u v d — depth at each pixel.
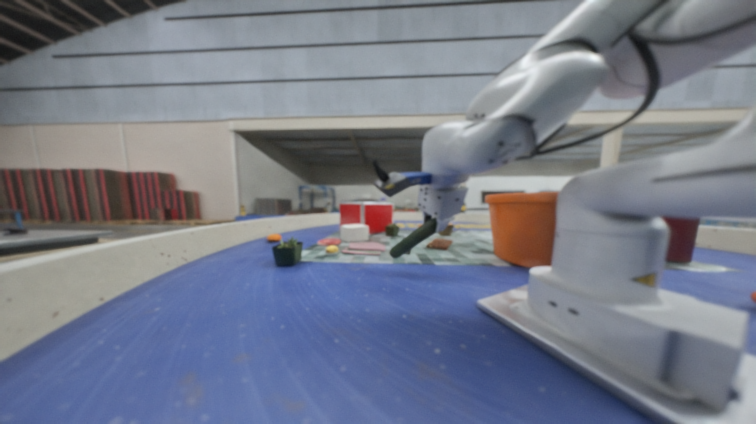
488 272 0.399
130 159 6.495
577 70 0.137
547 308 0.207
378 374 0.157
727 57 0.143
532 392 0.143
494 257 0.512
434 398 0.138
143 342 0.192
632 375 0.147
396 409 0.131
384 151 9.497
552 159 10.683
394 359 0.173
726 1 0.119
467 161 0.176
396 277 0.368
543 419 0.125
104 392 0.141
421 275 0.380
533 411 0.130
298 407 0.131
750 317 0.242
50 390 0.142
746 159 0.095
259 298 0.283
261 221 0.840
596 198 0.174
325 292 0.304
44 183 5.692
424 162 0.244
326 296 0.291
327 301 0.276
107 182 5.590
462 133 0.177
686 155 0.120
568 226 0.203
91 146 6.536
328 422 0.122
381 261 0.470
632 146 8.243
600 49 0.165
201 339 0.197
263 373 0.158
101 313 0.242
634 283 0.166
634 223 0.167
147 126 6.340
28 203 5.794
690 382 0.130
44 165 6.714
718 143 0.106
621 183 0.151
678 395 0.129
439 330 0.213
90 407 0.131
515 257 0.446
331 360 0.171
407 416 0.126
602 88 0.203
